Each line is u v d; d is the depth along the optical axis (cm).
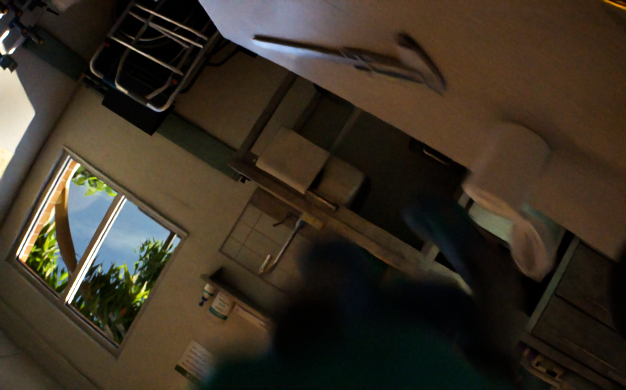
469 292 13.6
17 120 258.2
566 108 27.6
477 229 15.8
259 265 261.8
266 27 46.6
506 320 12.1
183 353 259.2
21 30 197.2
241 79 278.7
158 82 255.2
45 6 213.7
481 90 32.9
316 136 267.9
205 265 265.5
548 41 22.6
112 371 263.7
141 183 277.6
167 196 274.3
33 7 222.3
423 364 8.6
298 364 9.4
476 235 15.4
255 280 260.8
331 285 11.1
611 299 32.0
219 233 267.1
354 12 33.1
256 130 211.1
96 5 267.4
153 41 255.5
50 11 218.9
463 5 24.5
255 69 278.5
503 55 26.8
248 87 277.3
